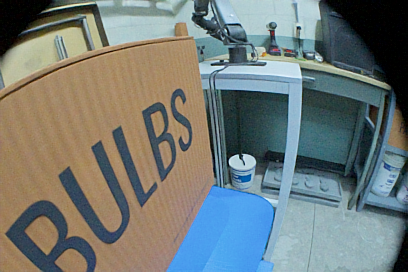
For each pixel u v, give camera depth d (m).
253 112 1.499
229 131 1.719
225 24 0.513
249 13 0.988
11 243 0.055
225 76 0.474
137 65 0.113
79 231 0.093
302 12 0.793
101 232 0.108
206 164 0.254
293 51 0.885
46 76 0.061
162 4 1.075
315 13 0.744
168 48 0.140
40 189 0.070
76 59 0.073
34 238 0.067
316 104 1.152
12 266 0.054
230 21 0.507
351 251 0.827
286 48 0.991
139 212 0.142
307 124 1.317
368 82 0.564
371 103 0.632
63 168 0.081
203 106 0.221
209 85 0.482
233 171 1.371
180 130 0.181
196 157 0.222
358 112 0.974
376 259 0.704
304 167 1.388
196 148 0.219
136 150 0.130
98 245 0.107
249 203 0.266
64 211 0.084
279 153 1.497
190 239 0.222
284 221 1.140
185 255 0.206
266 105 1.407
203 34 1.253
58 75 0.067
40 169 0.069
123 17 0.853
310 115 1.261
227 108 1.590
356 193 0.965
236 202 0.264
